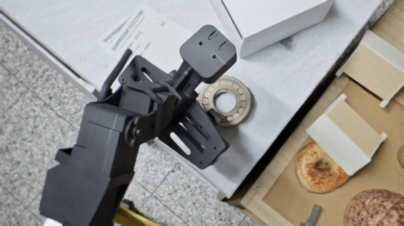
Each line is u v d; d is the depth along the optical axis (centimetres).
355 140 70.6
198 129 50.2
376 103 81.2
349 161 71.7
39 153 153.8
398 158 75.9
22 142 154.6
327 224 74.7
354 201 72.1
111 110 38.4
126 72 51.0
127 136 37.9
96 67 68.2
